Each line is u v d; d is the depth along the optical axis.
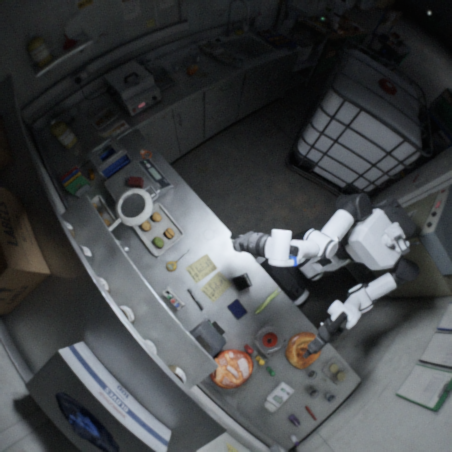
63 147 1.326
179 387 0.303
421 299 1.277
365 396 0.996
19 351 0.280
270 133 2.553
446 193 1.055
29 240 0.314
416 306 1.273
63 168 1.284
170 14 1.303
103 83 1.474
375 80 1.468
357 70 1.486
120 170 1.207
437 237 0.933
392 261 0.838
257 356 1.088
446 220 0.971
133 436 0.213
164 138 1.786
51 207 0.359
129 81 1.261
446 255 0.922
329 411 1.026
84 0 0.754
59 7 0.673
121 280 0.658
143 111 1.444
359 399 1.011
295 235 2.064
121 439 0.209
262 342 1.078
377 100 1.380
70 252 0.342
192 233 1.246
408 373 0.877
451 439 0.298
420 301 1.272
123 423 0.218
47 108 1.277
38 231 0.345
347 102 1.371
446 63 5.027
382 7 5.485
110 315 0.323
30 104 1.103
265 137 2.530
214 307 1.153
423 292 1.237
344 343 1.665
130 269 0.670
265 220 2.258
